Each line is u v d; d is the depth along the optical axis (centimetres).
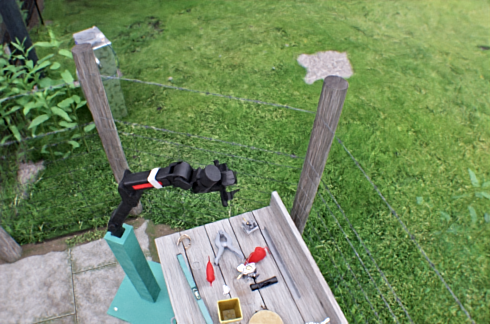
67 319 192.8
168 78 373.7
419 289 209.8
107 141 192.1
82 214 227.4
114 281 213.6
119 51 417.8
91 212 229.0
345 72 396.1
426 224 246.8
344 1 564.2
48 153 290.6
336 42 446.3
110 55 277.7
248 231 147.5
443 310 197.3
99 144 300.8
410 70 405.5
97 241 234.1
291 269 140.4
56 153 265.8
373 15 523.8
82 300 202.5
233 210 244.7
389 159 291.0
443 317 194.0
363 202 262.2
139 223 246.1
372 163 290.0
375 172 280.6
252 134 314.9
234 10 510.2
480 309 196.6
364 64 405.6
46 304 198.4
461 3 616.5
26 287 205.2
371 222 249.1
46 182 265.9
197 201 260.9
